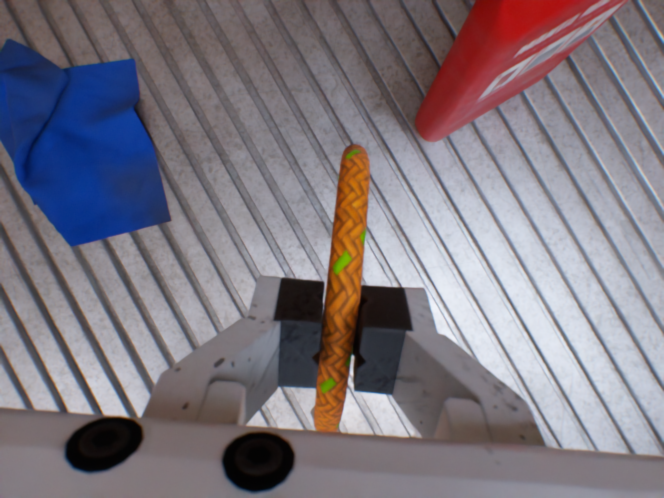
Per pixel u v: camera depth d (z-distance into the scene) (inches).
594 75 23.05
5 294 23.73
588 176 22.86
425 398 3.47
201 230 23.64
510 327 22.66
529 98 23.08
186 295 23.05
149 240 23.20
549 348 22.58
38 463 2.03
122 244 23.22
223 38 24.00
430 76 23.22
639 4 23.22
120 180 23.26
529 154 22.96
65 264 23.24
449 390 3.20
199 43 23.53
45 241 23.31
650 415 22.36
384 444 2.29
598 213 22.78
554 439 22.87
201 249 23.13
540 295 22.93
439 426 2.96
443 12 23.37
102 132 23.20
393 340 3.60
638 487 2.16
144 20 24.13
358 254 3.87
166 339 22.99
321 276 23.42
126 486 1.98
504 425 2.78
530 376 22.55
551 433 22.88
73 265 23.23
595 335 23.02
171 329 23.00
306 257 23.00
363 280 23.16
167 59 24.02
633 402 22.86
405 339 3.55
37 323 23.16
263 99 23.35
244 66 23.44
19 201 23.83
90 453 2.06
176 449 2.15
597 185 22.83
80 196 22.96
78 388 22.99
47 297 23.20
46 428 2.21
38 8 23.79
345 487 2.05
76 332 23.10
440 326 22.73
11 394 23.05
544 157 22.94
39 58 23.61
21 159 22.57
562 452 2.34
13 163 23.50
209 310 23.47
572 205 22.82
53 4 23.77
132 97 23.36
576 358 22.89
